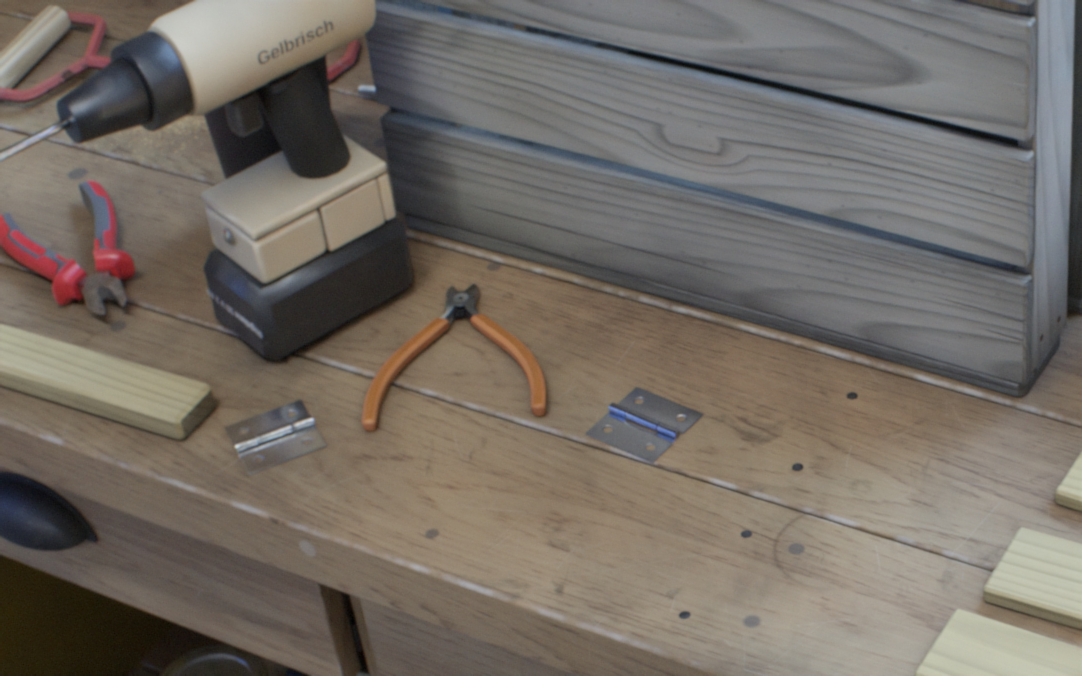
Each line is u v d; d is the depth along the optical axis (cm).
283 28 131.9
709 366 142.6
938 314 138.0
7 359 142.3
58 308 149.2
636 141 139.8
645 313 146.6
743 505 133.4
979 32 123.6
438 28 140.8
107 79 127.5
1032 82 124.9
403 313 147.4
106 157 162.3
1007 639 123.7
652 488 134.7
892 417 138.7
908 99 128.6
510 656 139.3
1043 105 127.6
